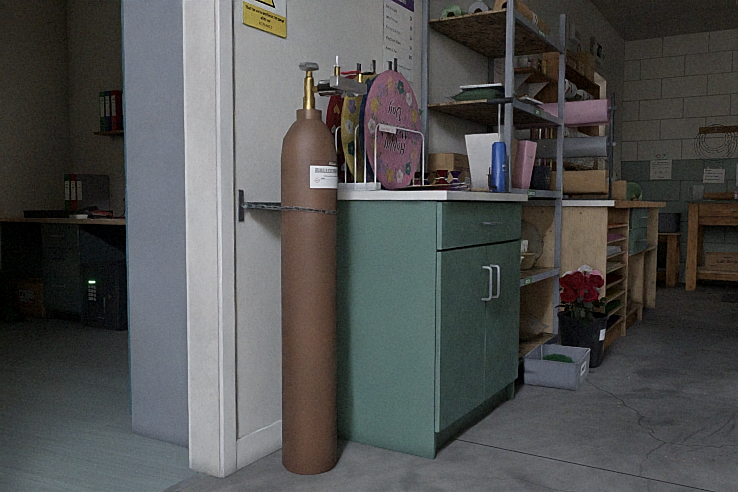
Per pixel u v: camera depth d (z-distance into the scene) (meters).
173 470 2.111
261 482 2.023
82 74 5.515
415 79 3.089
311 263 2.028
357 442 2.361
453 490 1.973
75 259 4.582
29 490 1.960
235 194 2.071
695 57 7.069
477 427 2.530
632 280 4.890
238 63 2.059
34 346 3.915
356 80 2.141
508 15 2.892
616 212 4.276
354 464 2.166
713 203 6.418
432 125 3.265
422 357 2.206
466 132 3.636
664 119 7.262
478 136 3.045
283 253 2.069
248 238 2.131
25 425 2.530
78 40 5.517
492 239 2.553
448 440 2.383
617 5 6.102
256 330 2.183
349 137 2.369
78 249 4.571
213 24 1.966
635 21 6.633
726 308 5.466
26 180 5.329
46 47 5.431
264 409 2.234
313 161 2.008
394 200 2.228
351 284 2.336
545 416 2.664
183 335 2.278
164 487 1.985
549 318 3.852
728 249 7.010
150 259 2.342
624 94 7.459
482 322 2.496
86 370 3.362
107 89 5.362
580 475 2.086
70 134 5.642
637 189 5.102
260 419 2.218
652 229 5.426
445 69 3.370
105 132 5.025
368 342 2.313
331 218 2.057
